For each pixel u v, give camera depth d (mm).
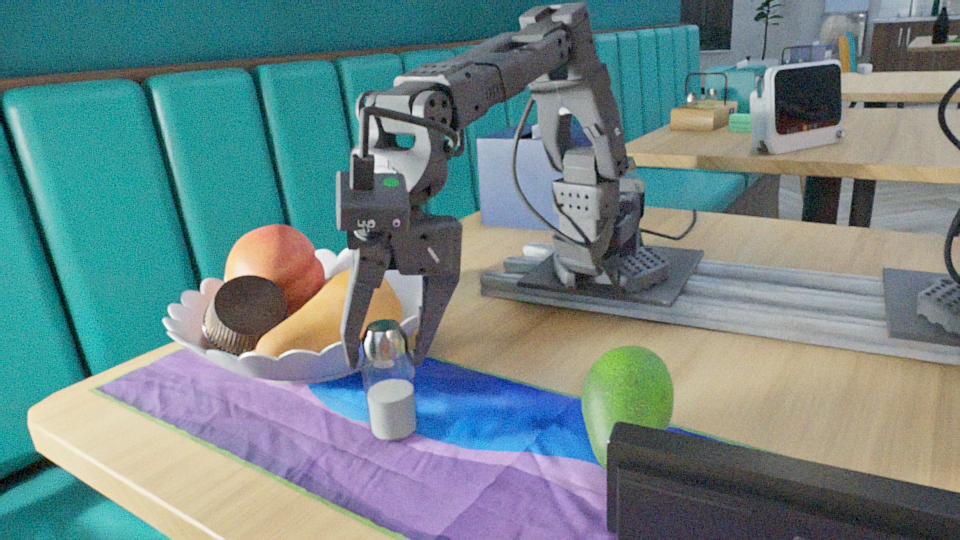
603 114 512
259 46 1300
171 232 1038
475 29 1888
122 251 976
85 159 927
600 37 2281
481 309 644
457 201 1649
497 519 365
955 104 6842
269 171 1184
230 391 517
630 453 329
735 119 1521
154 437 464
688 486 313
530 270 701
